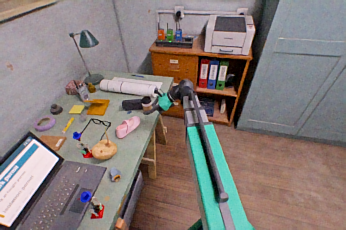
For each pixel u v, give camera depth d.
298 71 1.395
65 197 0.768
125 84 1.267
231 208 0.416
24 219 0.708
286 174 1.620
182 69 1.693
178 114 2.130
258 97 1.642
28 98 1.112
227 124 2.056
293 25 1.199
